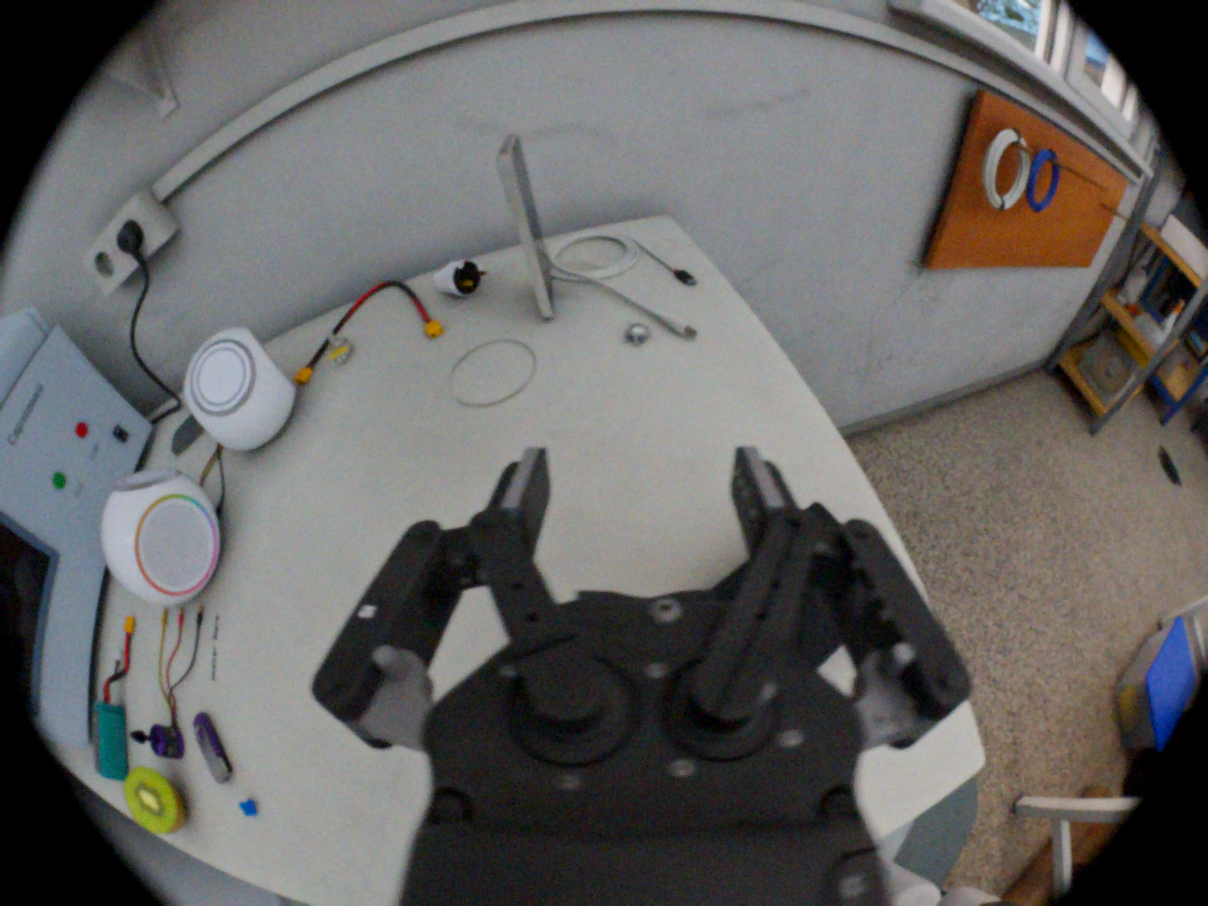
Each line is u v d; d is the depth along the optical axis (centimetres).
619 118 34.9
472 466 26.1
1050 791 37.5
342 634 7.2
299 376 33.7
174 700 16.1
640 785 5.0
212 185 24.6
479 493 24.9
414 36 21.6
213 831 10.6
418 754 16.1
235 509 26.3
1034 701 55.3
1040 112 28.0
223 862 9.3
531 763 5.3
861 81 31.7
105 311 25.7
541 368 30.6
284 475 27.7
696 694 5.6
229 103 18.9
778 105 35.1
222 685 17.6
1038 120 28.2
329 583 22.1
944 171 42.9
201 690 17.1
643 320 32.5
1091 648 55.2
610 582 21.0
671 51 29.1
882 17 23.5
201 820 10.9
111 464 26.1
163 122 15.5
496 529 10.4
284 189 29.5
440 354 33.2
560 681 6.0
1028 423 102.7
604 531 22.7
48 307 17.7
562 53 27.8
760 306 62.1
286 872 10.4
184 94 14.9
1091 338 113.0
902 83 31.2
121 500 14.9
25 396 12.0
